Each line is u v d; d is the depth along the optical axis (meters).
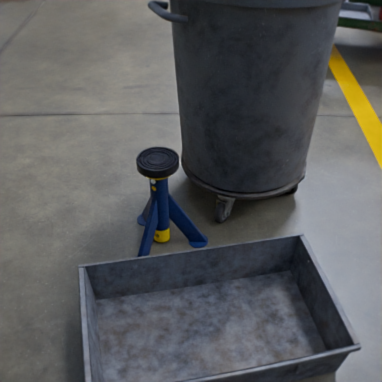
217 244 1.453
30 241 1.460
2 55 2.605
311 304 1.233
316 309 1.205
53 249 1.435
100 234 1.487
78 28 2.899
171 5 1.230
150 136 1.918
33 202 1.605
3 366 1.115
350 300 1.279
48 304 1.272
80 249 1.436
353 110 2.087
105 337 1.188
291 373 1.051
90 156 1.813
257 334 1.195
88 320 1.084
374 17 2.519
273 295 1.293
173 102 2.134
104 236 1.480
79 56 2.552
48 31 2.878
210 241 1.463
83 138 1.911
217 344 1.173
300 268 1.294
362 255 1.410
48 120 2.025
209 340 1.183
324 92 2.218
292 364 0.994
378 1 2.674
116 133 1.937
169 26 2.893
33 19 3.075
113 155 1.817
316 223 1.522
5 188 1.664
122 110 2.082
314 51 1.180
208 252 1.264
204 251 1.259
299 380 1.094
